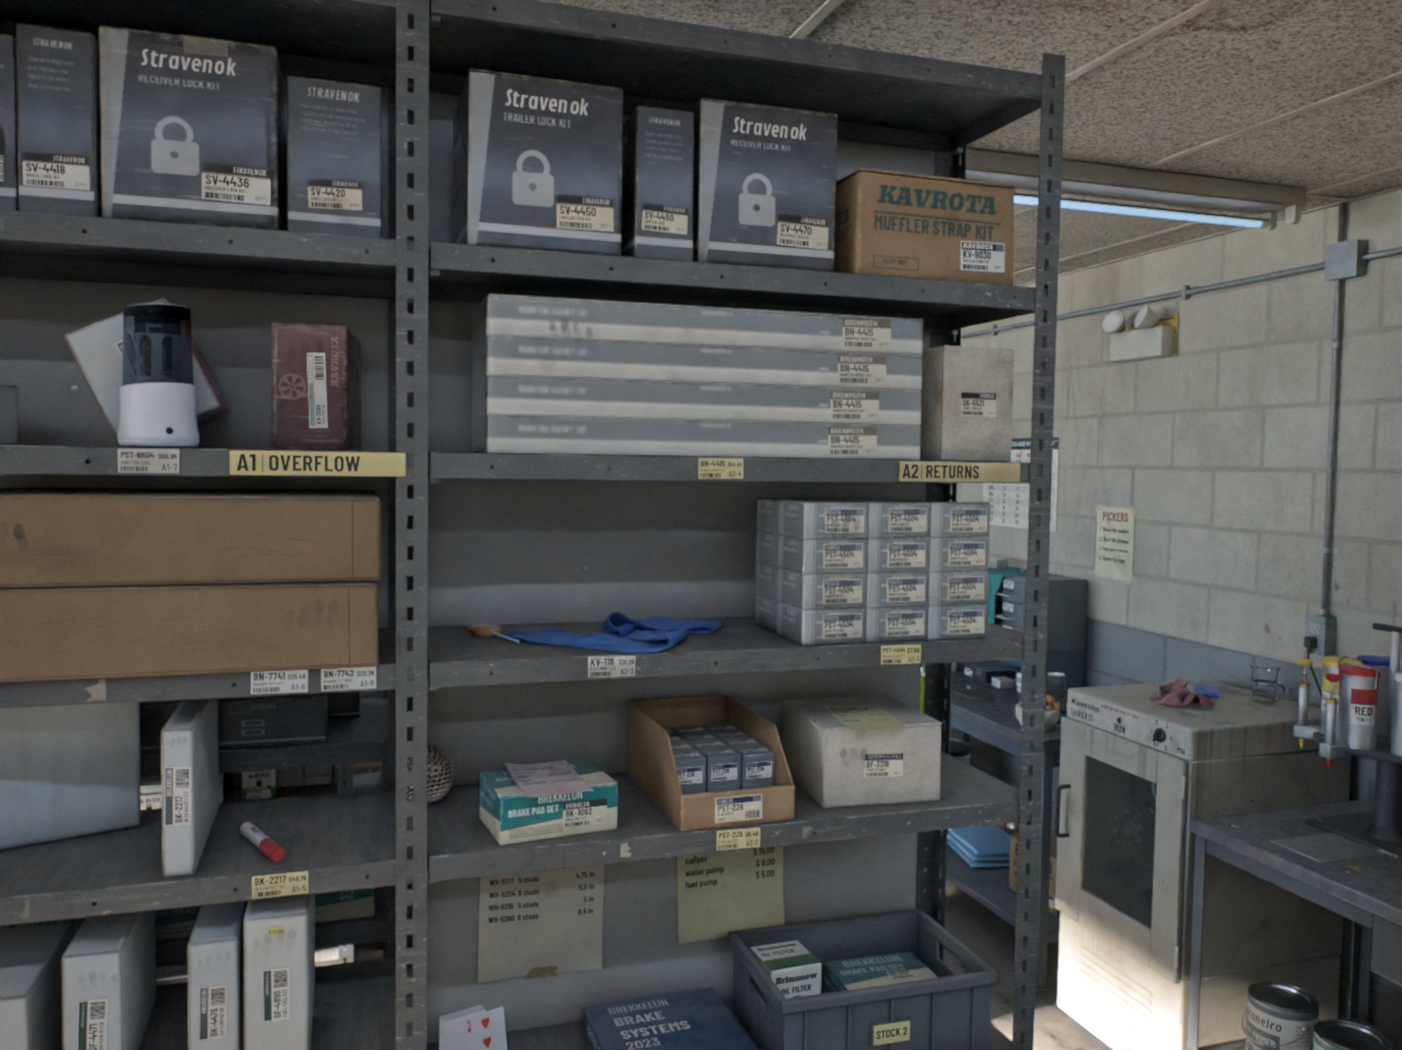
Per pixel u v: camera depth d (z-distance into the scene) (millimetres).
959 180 1565
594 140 1398
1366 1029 2710
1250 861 2762
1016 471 1601
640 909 1779
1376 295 3130
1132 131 2576
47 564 1213
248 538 1277
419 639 1349
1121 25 1963
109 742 1433
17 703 1220
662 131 1424
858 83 1623
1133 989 3206
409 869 1361
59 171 1217
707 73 1591
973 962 1713
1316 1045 2686
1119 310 4180
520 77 1365
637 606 1750
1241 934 3077
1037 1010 3633
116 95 1234
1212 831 2860
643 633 1571
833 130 1497
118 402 1326
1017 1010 1654
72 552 1220
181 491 1384
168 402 1267
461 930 1691
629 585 1744
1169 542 3926
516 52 1520
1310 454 3346
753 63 1549
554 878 1730
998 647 1612
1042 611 1629
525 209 1374
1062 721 3493
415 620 1347
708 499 1777
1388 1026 3096
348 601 1309
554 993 1742
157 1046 1396
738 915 1831
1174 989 3048
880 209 1525
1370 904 2416
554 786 1451
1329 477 3253
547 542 1699
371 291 1594
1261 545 3527
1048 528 1624
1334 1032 2702
